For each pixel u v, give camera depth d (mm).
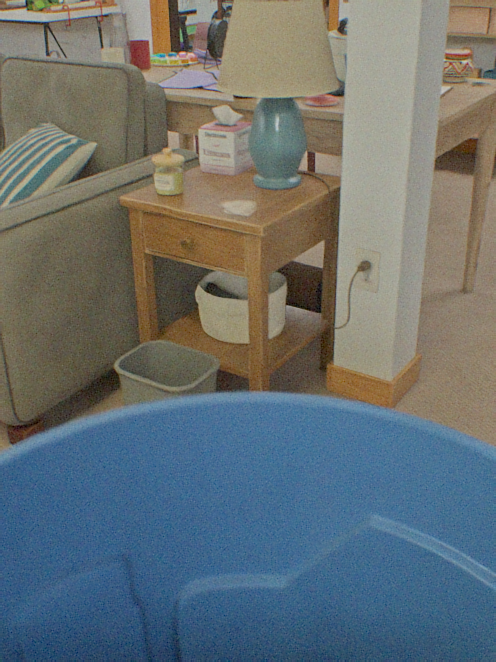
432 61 1839
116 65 2256
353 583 838
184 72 2762
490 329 2601
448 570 756
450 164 4428
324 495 821
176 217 1913
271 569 879
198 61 3001
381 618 839
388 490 786
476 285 2923
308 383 2309
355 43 1825
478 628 748
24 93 2444
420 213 2024
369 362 2166
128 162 2316
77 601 795
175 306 2372
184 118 2516
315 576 852
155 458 795
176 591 878
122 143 2302
